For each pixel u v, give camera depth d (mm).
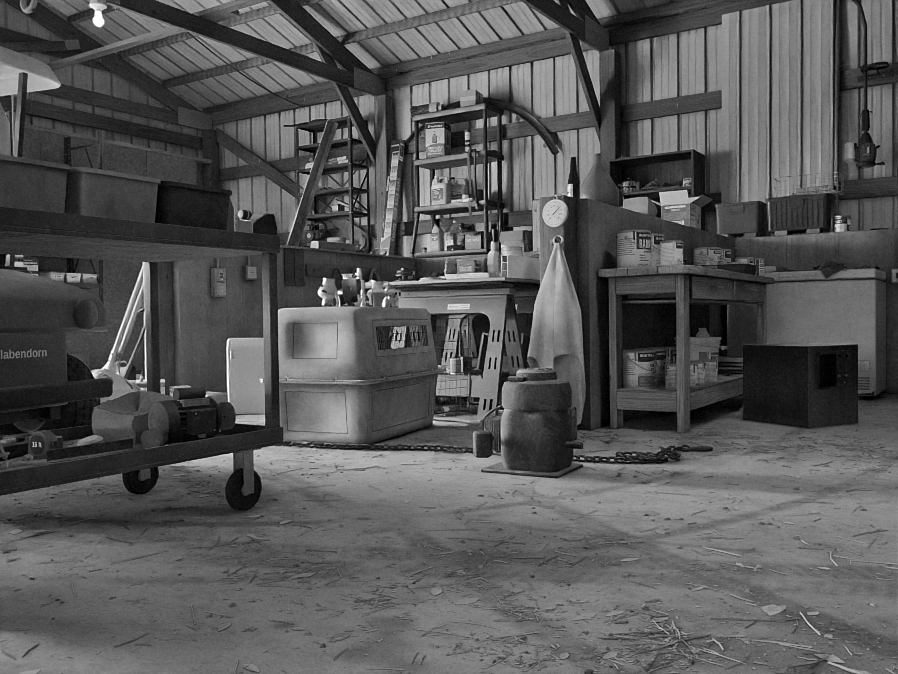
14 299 2993
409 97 8590
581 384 4027
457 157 7840
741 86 6753
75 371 3513
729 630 1503
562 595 1706
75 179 2215
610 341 4237
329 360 3756
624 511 2436
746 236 6449
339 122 8814
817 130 6444
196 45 8764
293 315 3843
